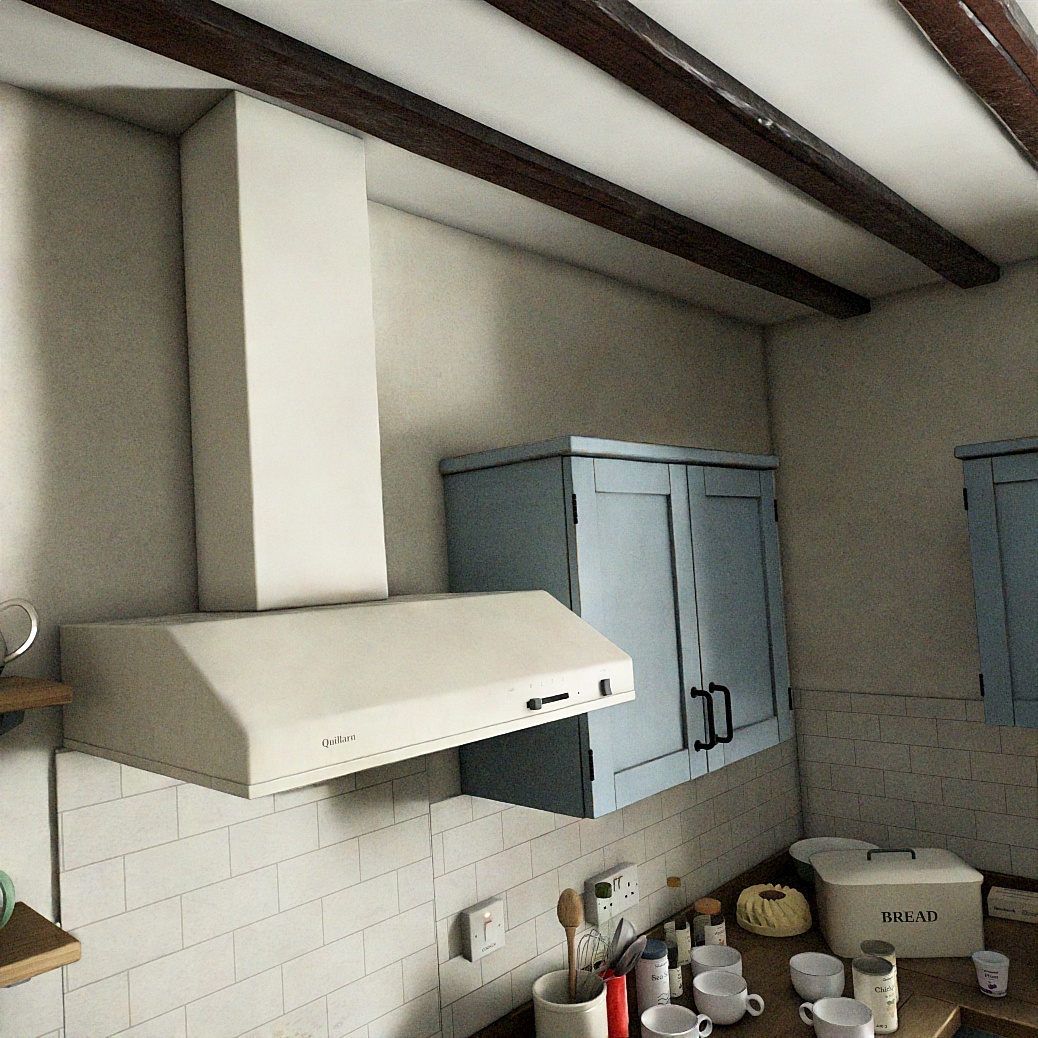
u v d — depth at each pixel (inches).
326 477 49.91
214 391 49.24
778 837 97.98
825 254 80.66
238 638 37.48
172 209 52.00
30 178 46.36
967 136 58.66
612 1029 62.28
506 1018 65.54
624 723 59.66
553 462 58.16
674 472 65.94
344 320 51.70
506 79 48.38
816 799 101.13
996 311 87.98
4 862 42.98
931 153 60.91
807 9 43.74
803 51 47.42
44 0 37.56
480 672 41.87
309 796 55.22
